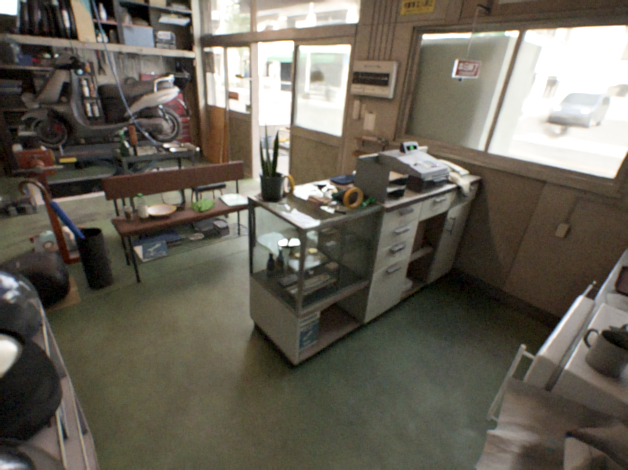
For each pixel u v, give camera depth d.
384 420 1.573
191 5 4.935
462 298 2.516
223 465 1.349
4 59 3.926
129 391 1.625
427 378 1.813
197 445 1.414
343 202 1.680
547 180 2.066
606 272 1.963
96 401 1.565
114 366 1.752
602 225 1.924
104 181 2.283
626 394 0.777
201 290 2.399
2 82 3.988
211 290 2.407
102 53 4.781
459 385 1.784
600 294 1.251
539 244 2.205
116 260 2.687
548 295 2.237
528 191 2.180
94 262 2.242
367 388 1.730
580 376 0.819
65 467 0.625
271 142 6.871
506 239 2.361
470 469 1.395
